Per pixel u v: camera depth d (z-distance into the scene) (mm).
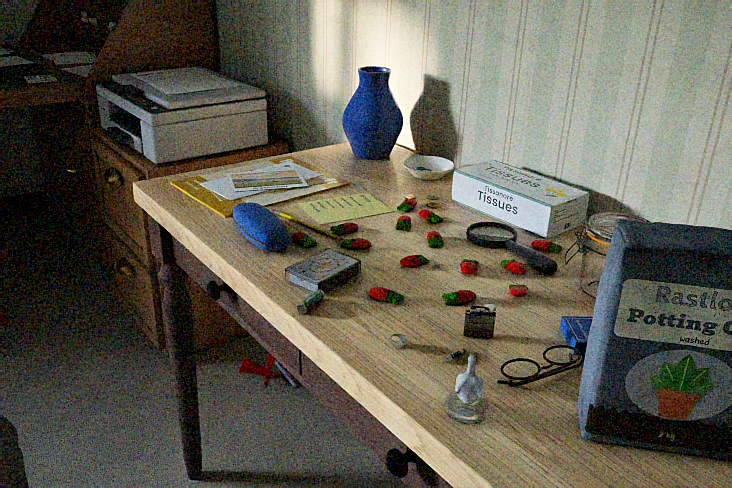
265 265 1027
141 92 1870
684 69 1033
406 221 1167
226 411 1856
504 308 933
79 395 1899
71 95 2080
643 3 1061
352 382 801
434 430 703
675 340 627
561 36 1196
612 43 1120
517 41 1277
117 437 1751
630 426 677
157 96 1824
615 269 619
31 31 2716
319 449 1734
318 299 921
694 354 629
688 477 654
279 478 1640
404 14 1513
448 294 946
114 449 1711
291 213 1213
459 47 1401
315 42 1824
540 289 986
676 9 1022
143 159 1854
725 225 1038
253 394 1926
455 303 934
